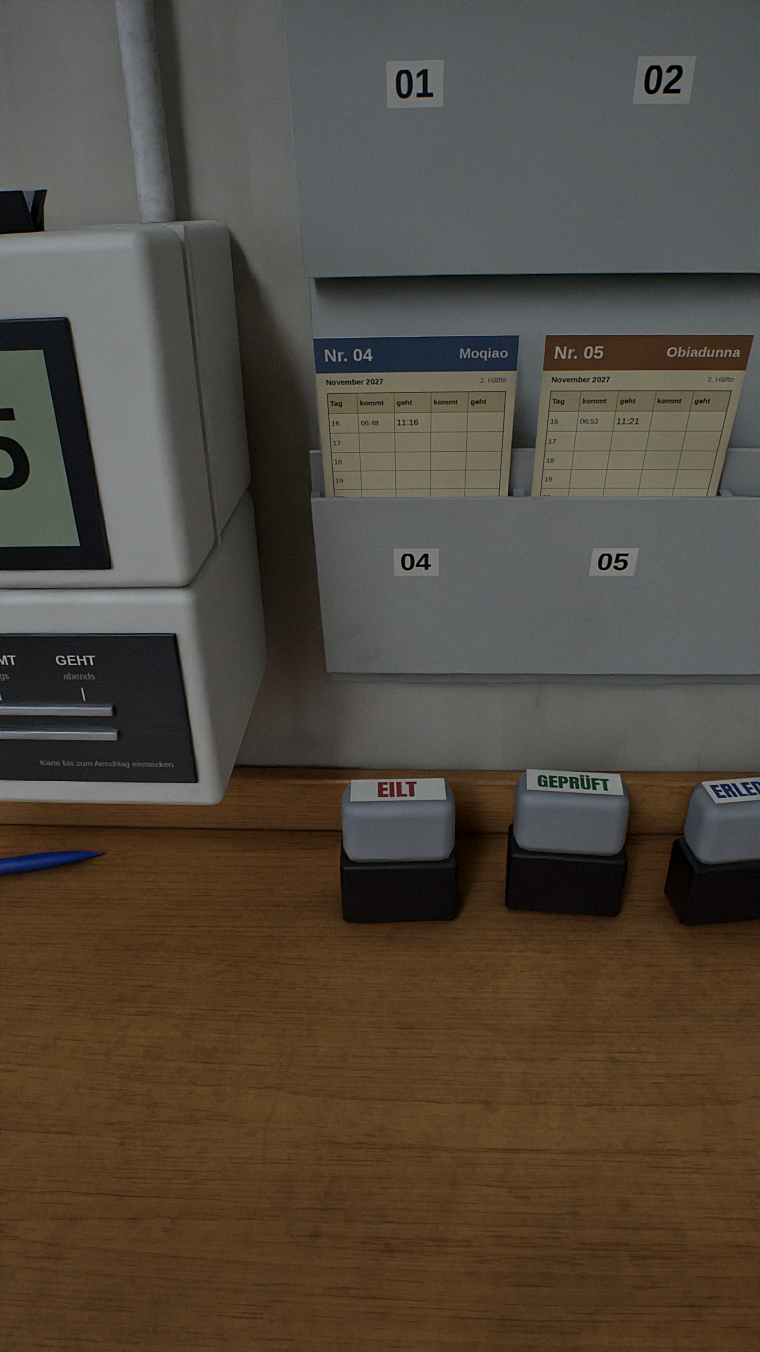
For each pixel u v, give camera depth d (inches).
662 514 15.79
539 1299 11.92
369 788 17.39
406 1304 11.92
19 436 11.82
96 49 14.03
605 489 15.62
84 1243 12.73
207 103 14.36
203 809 20.97
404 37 12.47
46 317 11.10
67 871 20.08
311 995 16.81
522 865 17.90
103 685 13.73
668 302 15.35
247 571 16.96
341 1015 16.38
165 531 12.50
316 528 16.34
